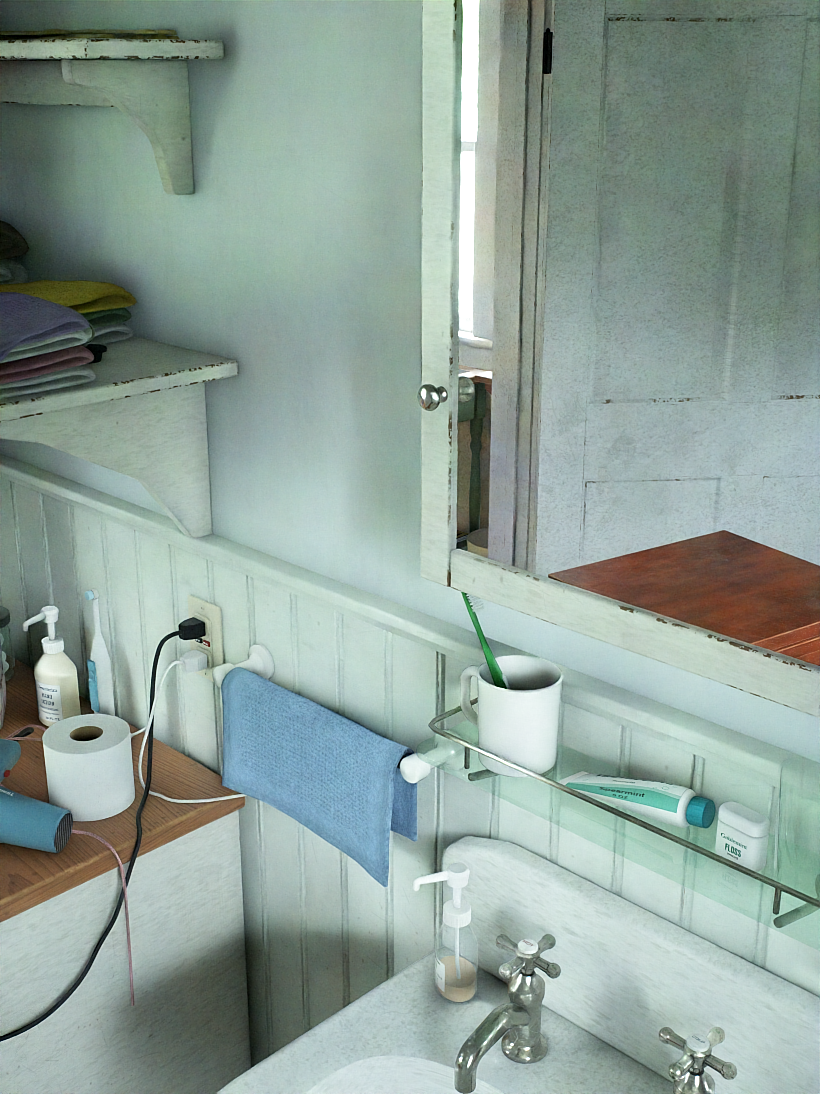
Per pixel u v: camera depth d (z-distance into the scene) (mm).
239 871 1853
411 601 1500
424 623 1463
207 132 1549
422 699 1511
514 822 1454
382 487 1487
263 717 1610
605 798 1236
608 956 1353
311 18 1386
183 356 1629
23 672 2138
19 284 1761
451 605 1455
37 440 1520
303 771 1583
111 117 1674
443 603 1464
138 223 1689
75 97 1692
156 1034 1814
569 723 1359
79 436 1559
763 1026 1232
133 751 1893
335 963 1767
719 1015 1267
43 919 1628
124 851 1670
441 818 1542
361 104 1366
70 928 1661
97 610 1823
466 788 1496
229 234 1567
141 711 1964
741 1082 1268
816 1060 1198
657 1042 1334
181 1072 1868
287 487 1607
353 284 1440
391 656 1535
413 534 1470
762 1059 1243
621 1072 1352
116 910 1676
